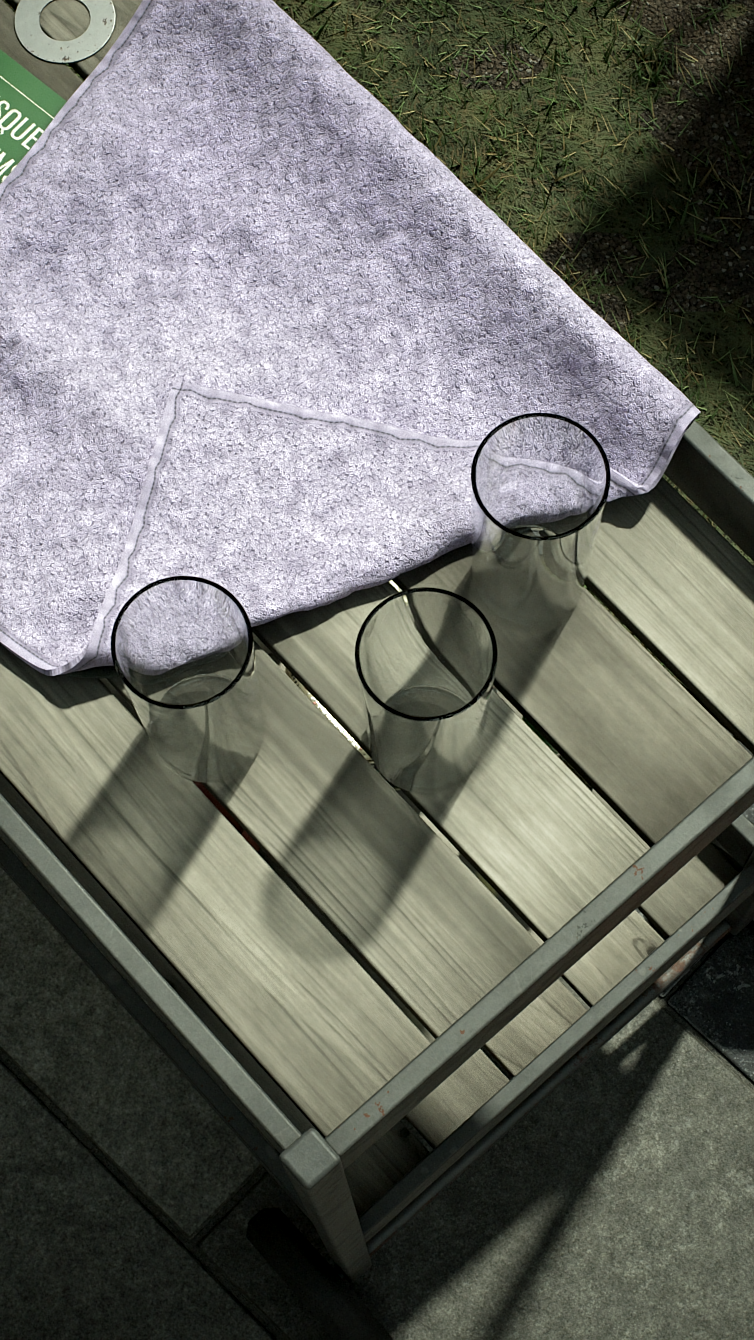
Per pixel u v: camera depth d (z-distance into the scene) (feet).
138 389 4.321
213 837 4.102
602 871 4.075
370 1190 5.496
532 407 4.296
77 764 4.144
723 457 4.161
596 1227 6.235
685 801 4.111
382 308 4.354
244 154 4.448
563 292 4.245
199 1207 6.261
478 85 7.253
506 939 4.042
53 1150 6.311
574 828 4.099
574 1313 6.170
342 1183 3.970
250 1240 5.891
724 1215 6.240
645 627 4.207
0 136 4.436
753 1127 6.308
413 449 4.278
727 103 7.229
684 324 7.001
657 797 4.113
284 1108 5.555
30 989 6.441
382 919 4.055
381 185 4.353
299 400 4.310
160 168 4.447
